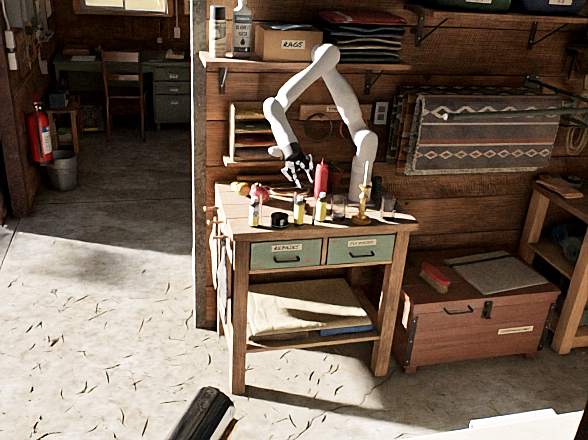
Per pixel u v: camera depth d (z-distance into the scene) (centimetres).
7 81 377.3
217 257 265.9
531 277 297.8
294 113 274.5
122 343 297.9
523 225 338.5
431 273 284.1
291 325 268.2
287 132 222.6
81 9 609.8
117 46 632.4
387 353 282.4
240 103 264.9
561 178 317.5
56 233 400.4
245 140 261.9
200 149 270.7
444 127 253.5
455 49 280.6
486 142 262.0
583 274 291.8
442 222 323.2
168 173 514.1
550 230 345.4
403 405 270.3
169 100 599.4
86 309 322.6
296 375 284.2
